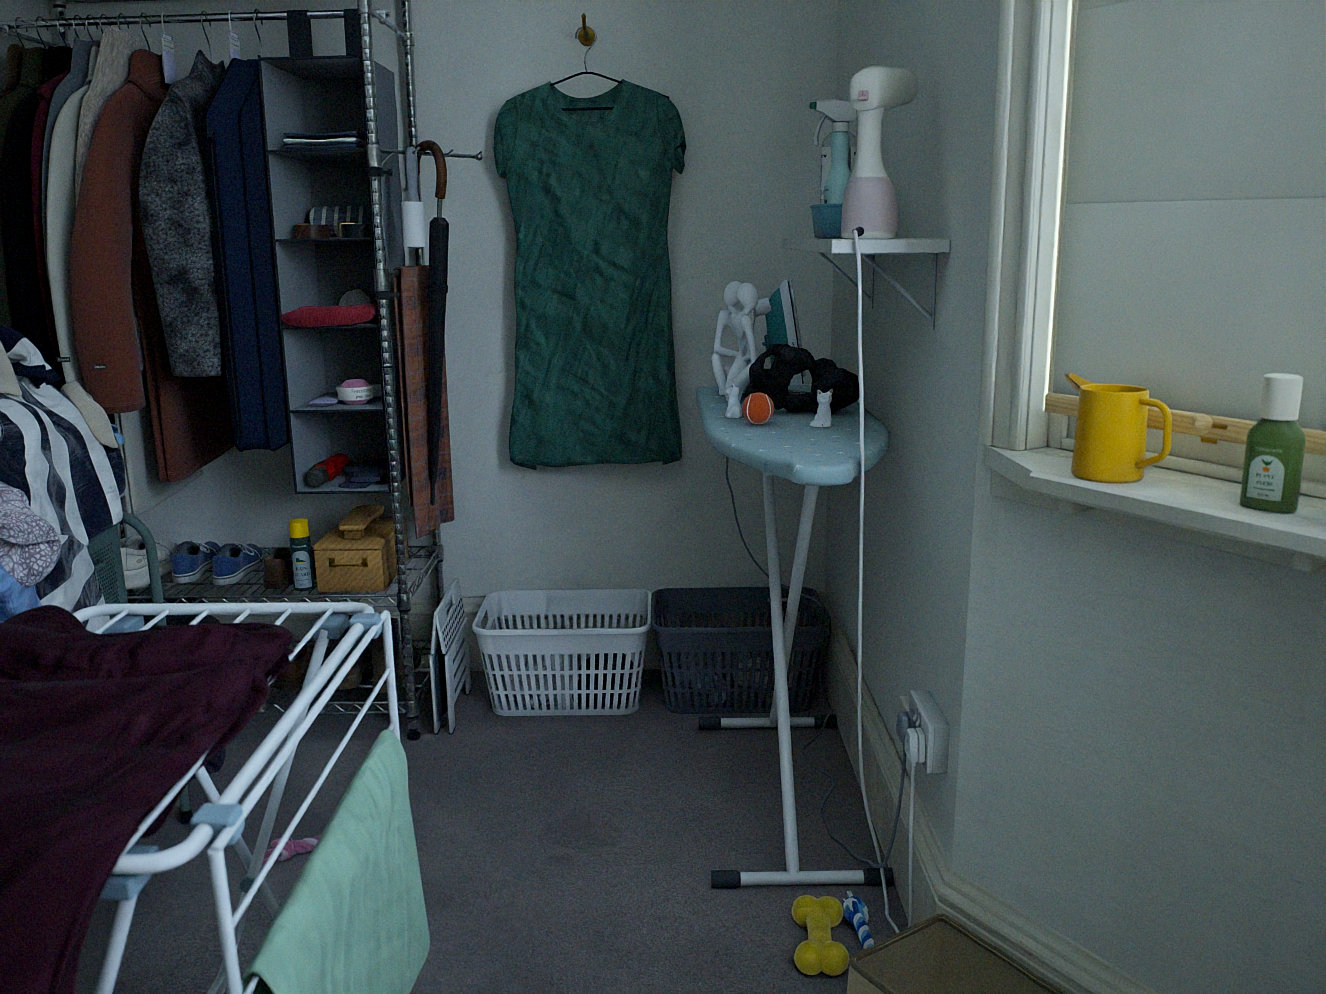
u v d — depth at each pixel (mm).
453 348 2943
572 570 3092
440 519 2811
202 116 2383
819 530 3067
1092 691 1473
